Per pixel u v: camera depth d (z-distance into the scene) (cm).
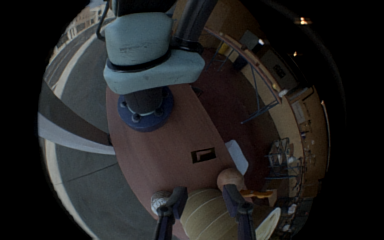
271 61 566.4
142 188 16.4
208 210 10.7
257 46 603.0
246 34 296.5
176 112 28.9
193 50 13.9
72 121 5.6
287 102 211.1
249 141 182.6
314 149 154.3
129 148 19.6
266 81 111.4
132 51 6.4
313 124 172.8
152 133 23.7
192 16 8.1
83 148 9.9
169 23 6.4
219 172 25.4
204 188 21.0
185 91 33.7
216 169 25.6
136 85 10.1
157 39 7.1
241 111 212.6
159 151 22.4
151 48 7.5
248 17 180.3
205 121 31.3
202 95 184.2
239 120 195.8
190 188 20.7
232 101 214.2
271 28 229.2
